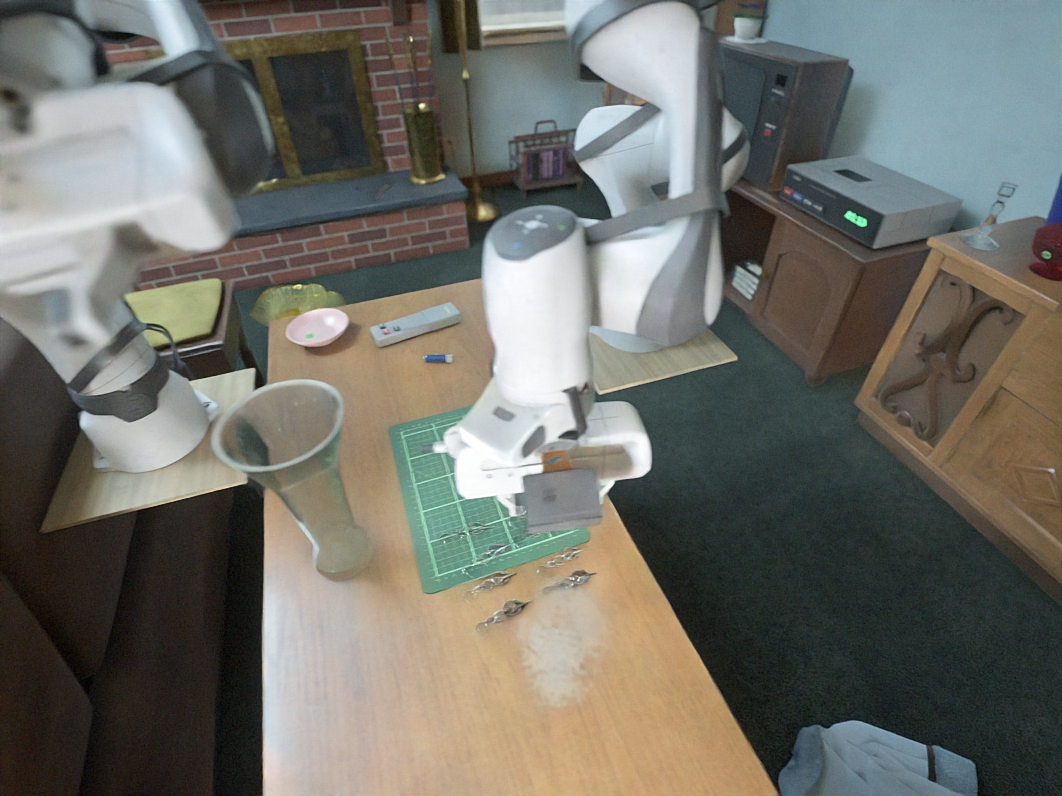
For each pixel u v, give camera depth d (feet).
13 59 0.756
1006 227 4.753
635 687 1.789
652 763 1.619
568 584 2.079
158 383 2.396
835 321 5.786
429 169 8.839
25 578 2.240
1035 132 4.887
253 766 3.624
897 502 5.226
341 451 2.624
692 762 1.618
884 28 6.012
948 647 4.146
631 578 2.094
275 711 1.742
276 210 8.262
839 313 5.707
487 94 10.507
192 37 1.248
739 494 5.347
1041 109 4.790
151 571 3.385
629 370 3.014
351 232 8.545
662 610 1.992
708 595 4.549
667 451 5.798
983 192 5.478
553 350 1.371
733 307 7.916
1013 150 5.107
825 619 4.360
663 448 5.832
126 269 0.740
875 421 5.713
